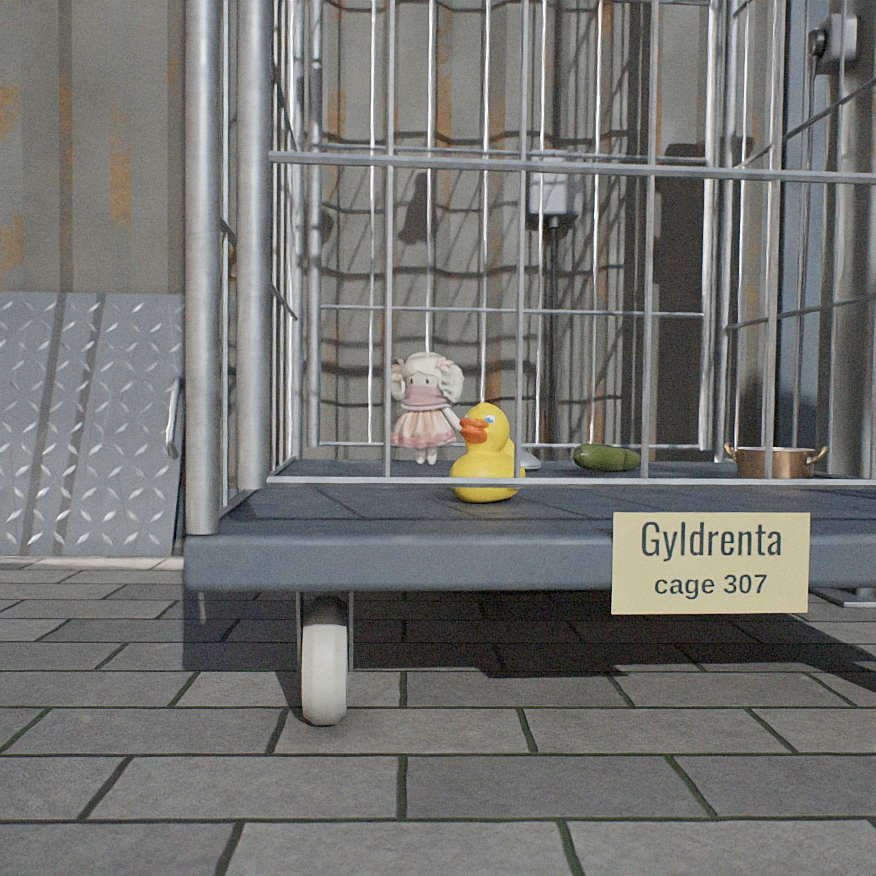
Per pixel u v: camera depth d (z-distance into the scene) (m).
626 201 1.625
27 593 1.152
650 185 0.583
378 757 0.629
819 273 1.640
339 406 1.638
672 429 1.665
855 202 1.182
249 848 0.498
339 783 0.585
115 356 1.554
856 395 1.174
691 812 0.549
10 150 1.592
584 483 0.586
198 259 0.551
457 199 1.633
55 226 1.610
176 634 0.956
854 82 1.188
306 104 1.598
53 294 1.591
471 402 1.650
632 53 1.614
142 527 1.451
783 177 0.590
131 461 1.489
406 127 1.606
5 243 1.594
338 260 1.624
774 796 0.573
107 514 1.456
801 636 0.980
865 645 0.946
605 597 1.170
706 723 0.705
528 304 1.628
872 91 1.143
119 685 0.782
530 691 0.779
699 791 0.579
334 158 0.562
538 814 0.544
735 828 0.529
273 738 0.662
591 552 0.580
